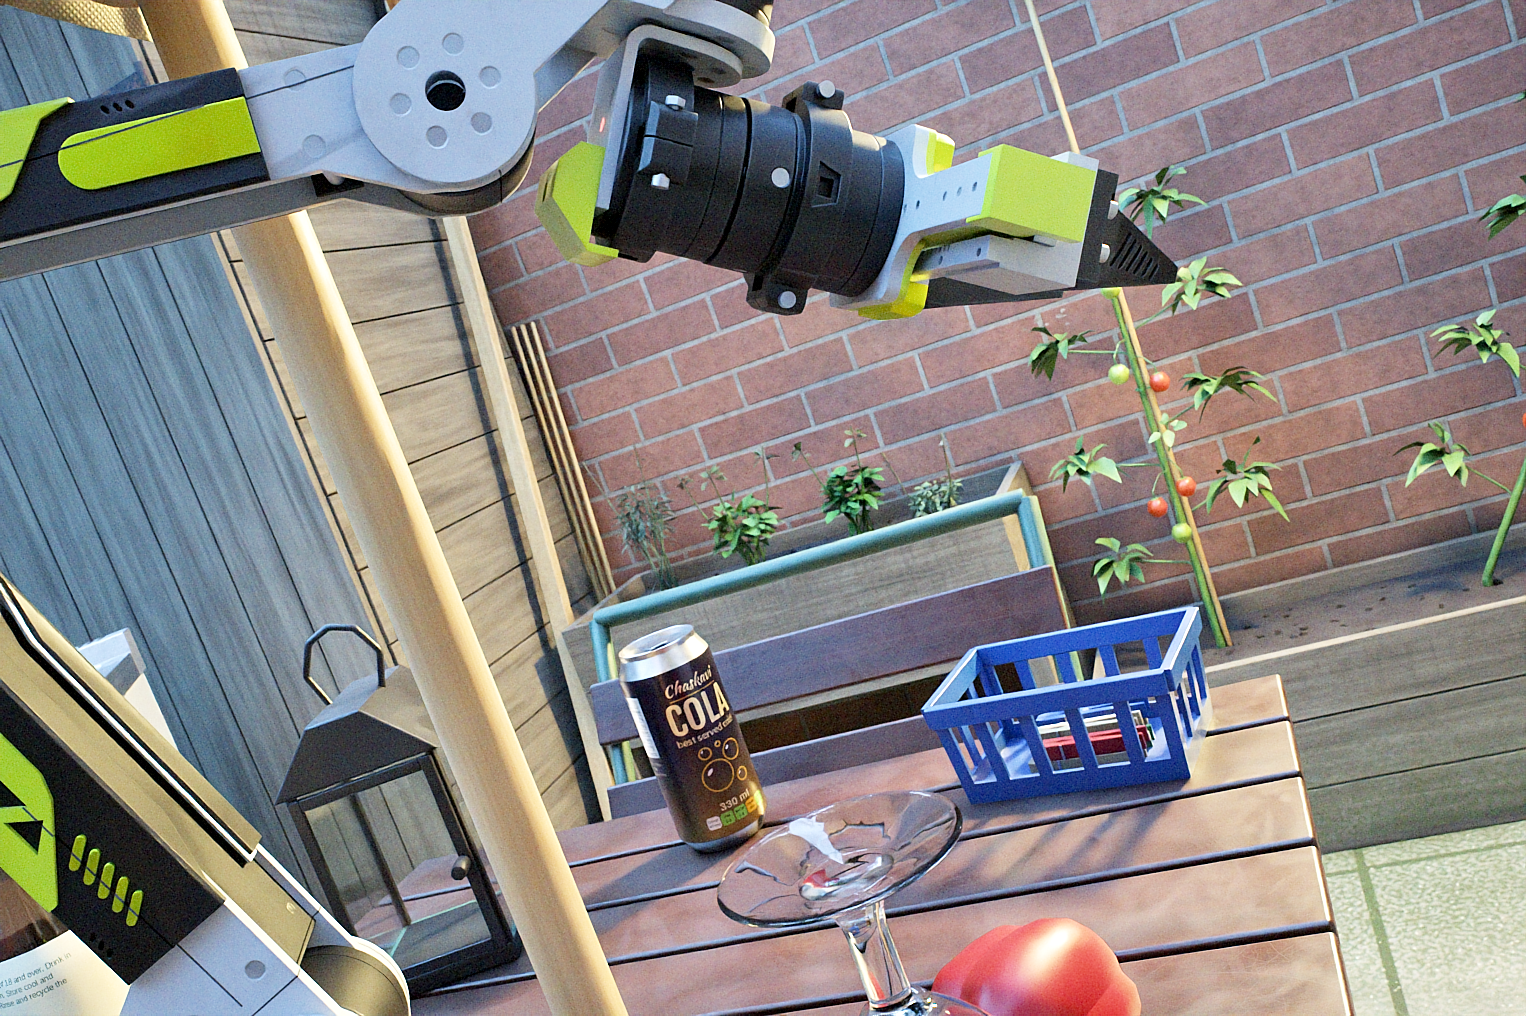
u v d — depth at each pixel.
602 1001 0.638
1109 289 1.981
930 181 0.421
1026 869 0.715
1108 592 2.342
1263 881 0.621
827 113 0.436
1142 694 0.740
